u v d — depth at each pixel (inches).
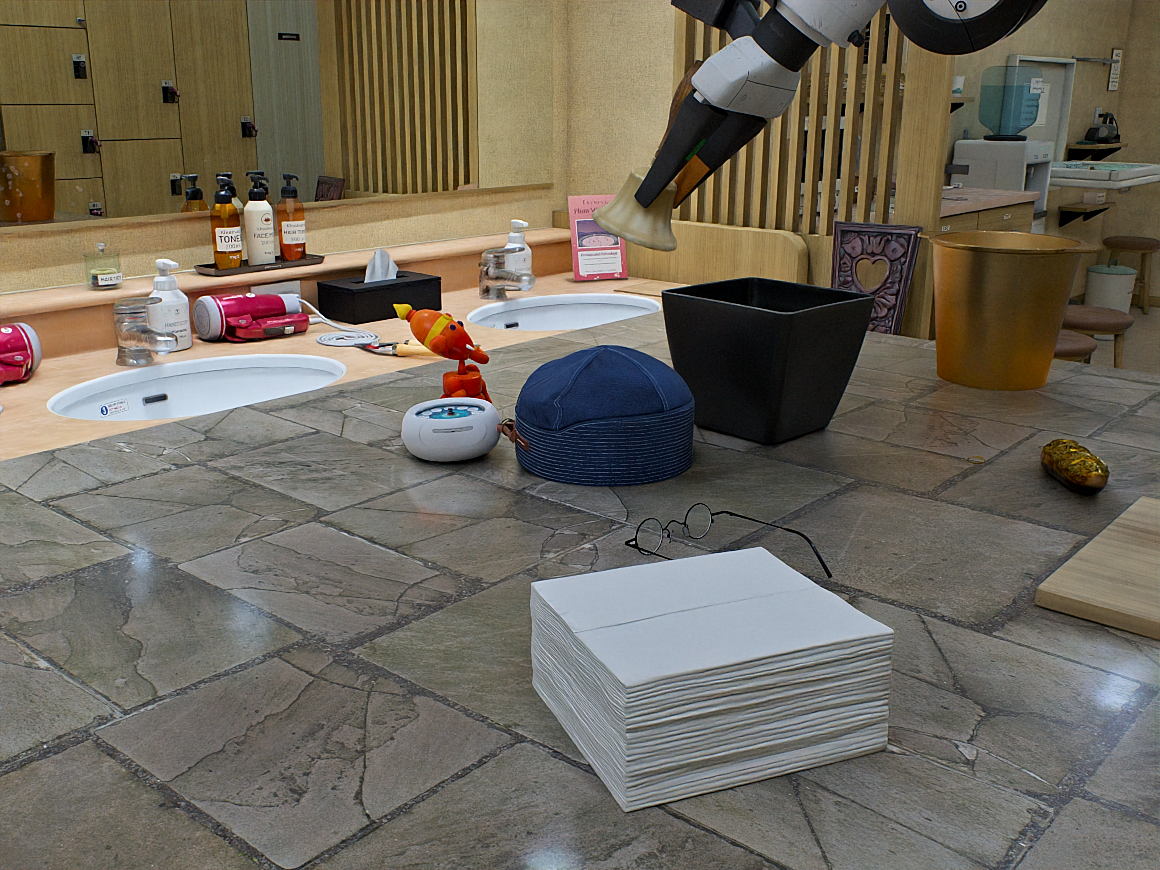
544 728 29.49
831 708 27.70
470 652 33.43
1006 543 41.82
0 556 39.95
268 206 92.92
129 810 26.02
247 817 25.81
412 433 49.71
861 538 42.18
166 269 82.19
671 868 24.23
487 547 41.08
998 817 26.03
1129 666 32.93
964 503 45.85
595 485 47.42
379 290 94.25
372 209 105.28
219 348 84.55
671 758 26.18
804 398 53.08
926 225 98.76
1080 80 236.23
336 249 103.10
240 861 24.34
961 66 192.70
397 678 31.93
